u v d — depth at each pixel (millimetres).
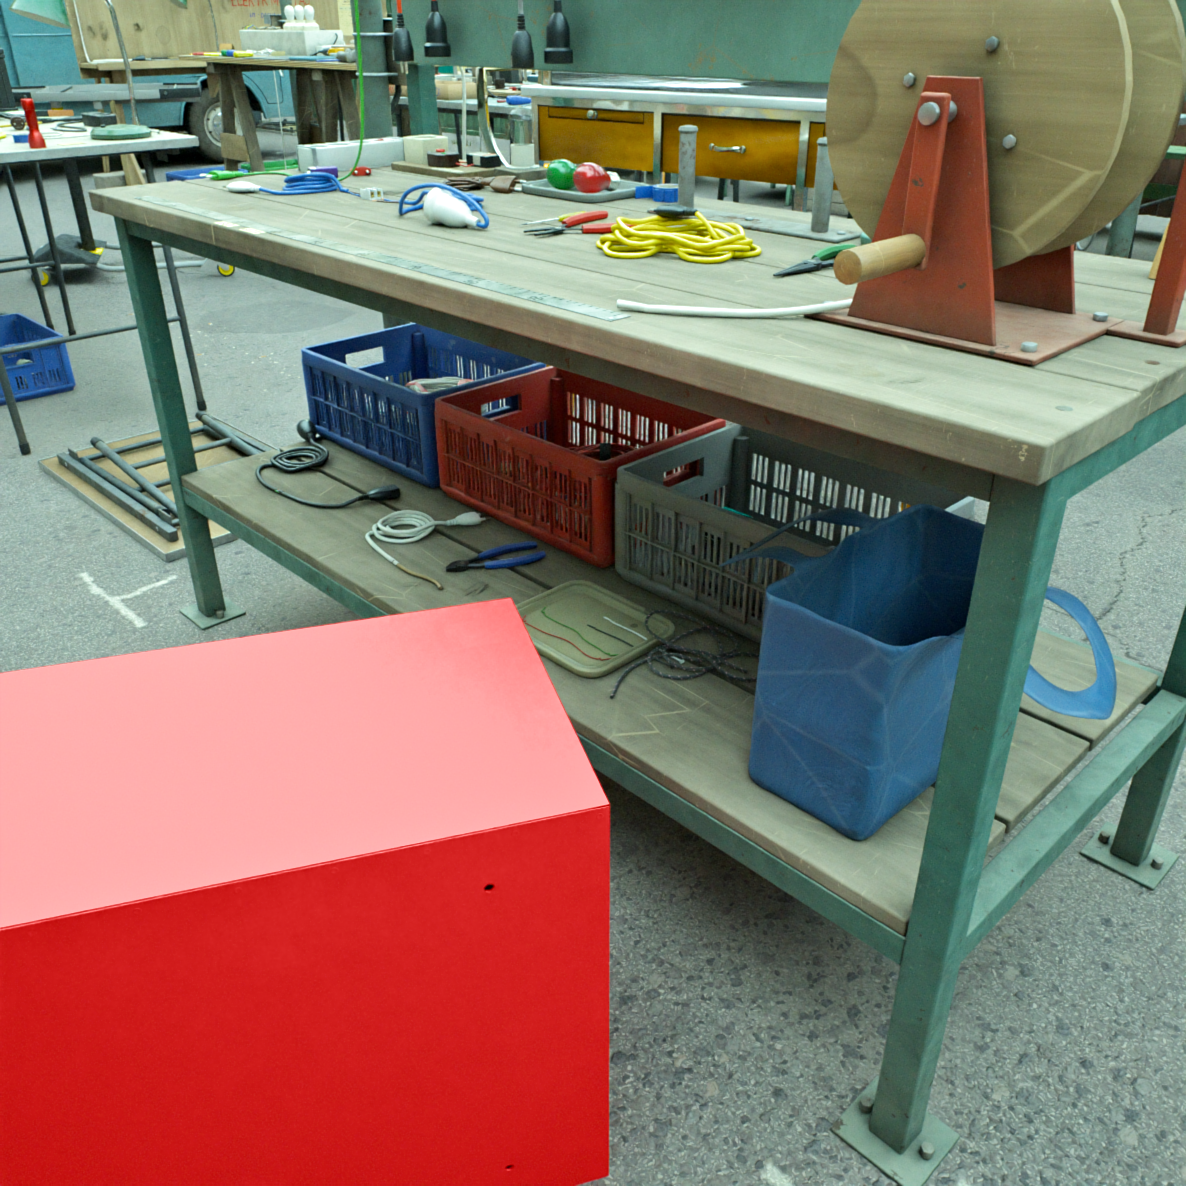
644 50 1531
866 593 1187
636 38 1534
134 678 987
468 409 1771
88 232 4634
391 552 1615
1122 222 2799
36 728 919
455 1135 960
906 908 971
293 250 1270
